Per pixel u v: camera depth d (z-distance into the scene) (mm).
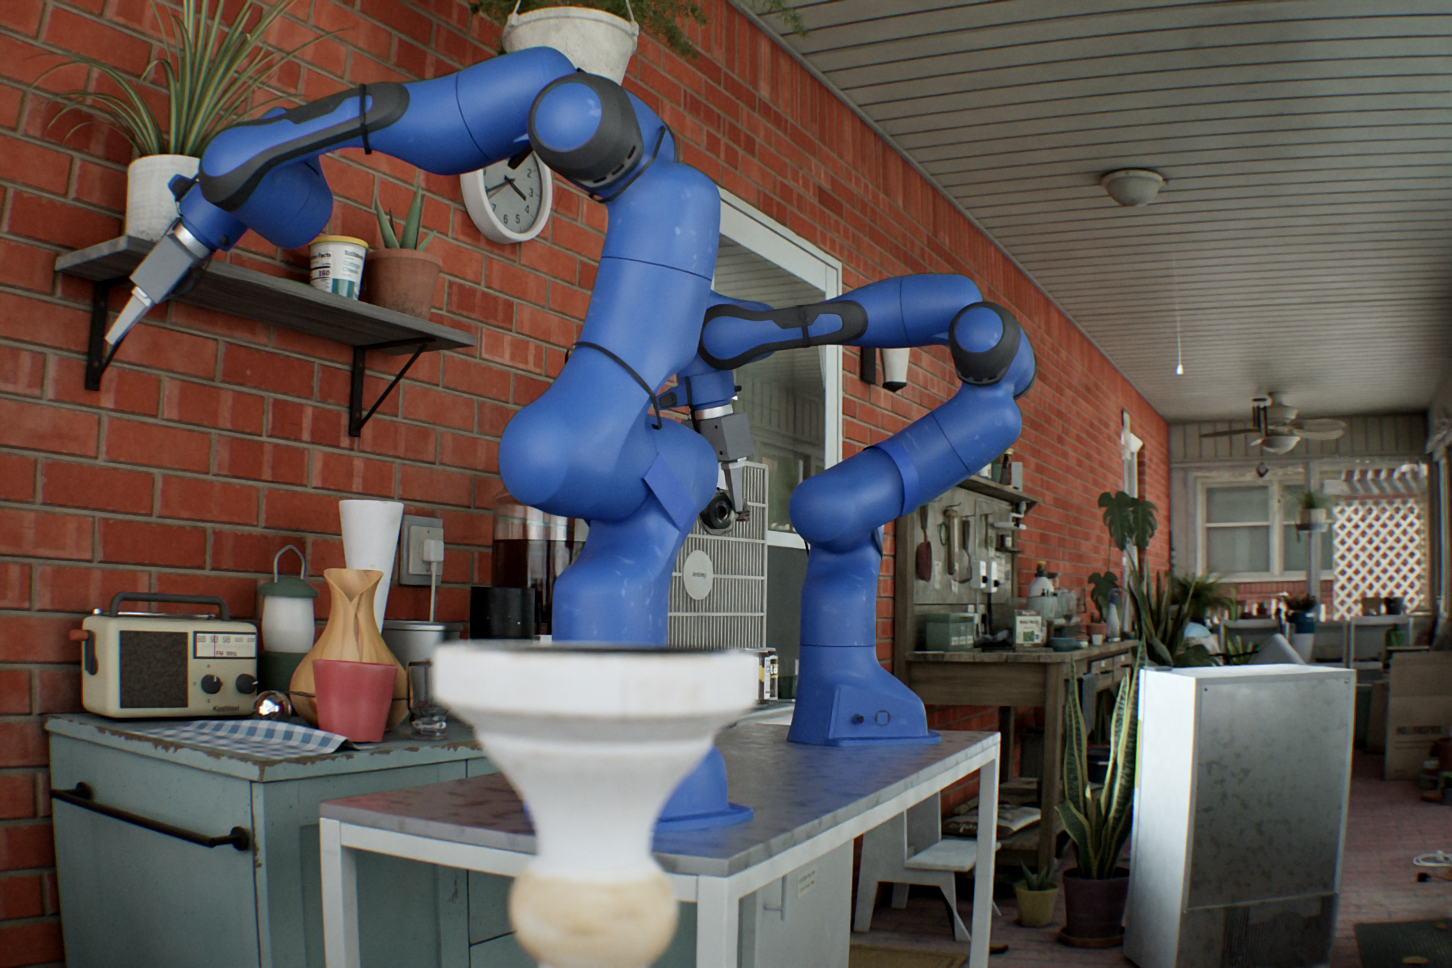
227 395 1775
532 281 2481
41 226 1463
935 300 1814
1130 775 3507
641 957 366
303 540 1909
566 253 2590
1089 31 3366
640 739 355
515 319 2433
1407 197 4465
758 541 2697
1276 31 3197
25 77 1418
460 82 1232
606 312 1177
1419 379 8343
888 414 4256
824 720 1749
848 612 1778
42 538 1464
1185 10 3146
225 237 1369
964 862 3607
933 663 4177
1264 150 4167
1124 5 3173
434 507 2204
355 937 1103
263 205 1275
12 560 1421
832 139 3923
